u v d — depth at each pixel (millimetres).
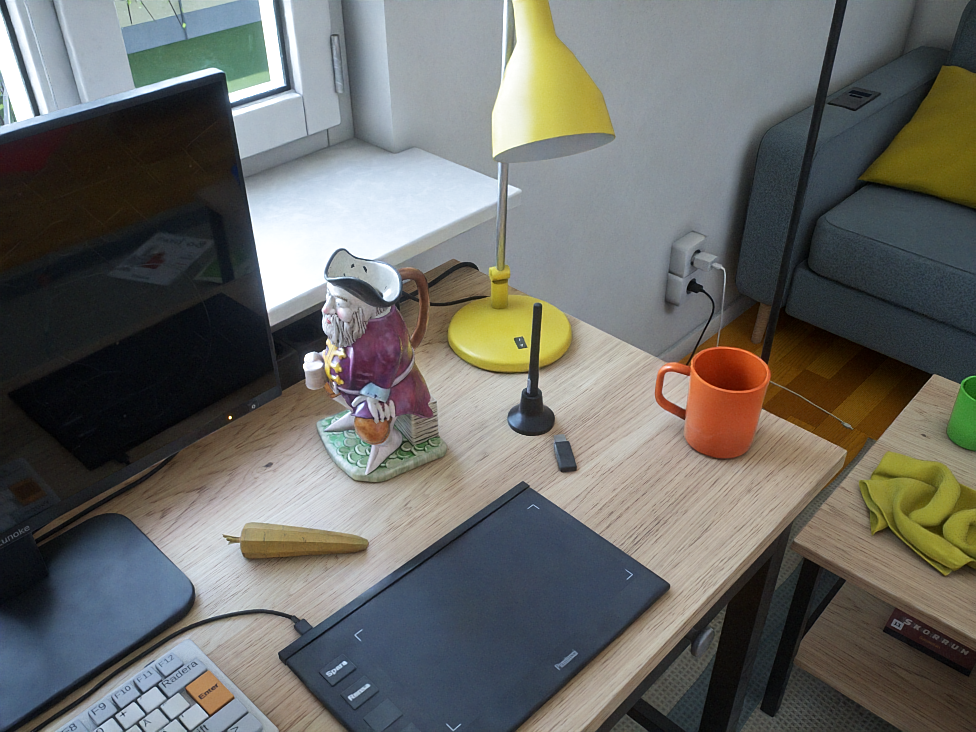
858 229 2039
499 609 809
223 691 732
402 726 717
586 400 1063
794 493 938
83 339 708
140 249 712
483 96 1431
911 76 2344
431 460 976
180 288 754
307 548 860
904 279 1983
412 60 1294
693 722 1523
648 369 1111
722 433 955
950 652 1441
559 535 879
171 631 803
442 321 1199
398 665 762
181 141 700
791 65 2163
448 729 715
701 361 981
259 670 770
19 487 720
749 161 2210
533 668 760
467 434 1015
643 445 999
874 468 1413
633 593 822
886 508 1318
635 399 1064
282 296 1023
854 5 2281
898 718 1365
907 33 2614
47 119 625
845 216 2084
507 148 841
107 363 733
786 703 1553
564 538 876
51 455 730
